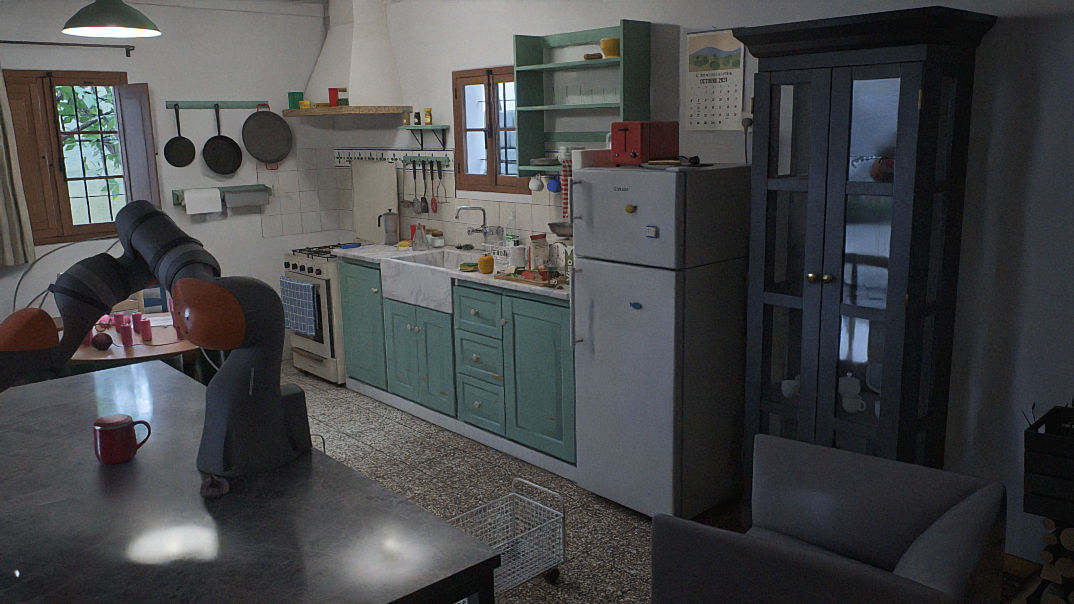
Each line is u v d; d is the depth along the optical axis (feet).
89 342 12.153
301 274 18.545
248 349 6.544
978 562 6.134
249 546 5.307
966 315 10.227
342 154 20.448
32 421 7.722
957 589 5.660
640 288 11.159
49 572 5.046
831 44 9.465
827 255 9.940
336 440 15.192
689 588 6.694
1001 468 10.201
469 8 16.198
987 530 6.503
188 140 18.195
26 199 16.418
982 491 7.165
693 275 10.935
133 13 11.845
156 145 17.940
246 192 19.007
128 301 15.490
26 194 16.407
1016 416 9.983
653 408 11.312
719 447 11.874
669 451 11.217
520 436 13.908
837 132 9.618
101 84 17.075
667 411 11.136
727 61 12.134
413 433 15.454
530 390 13.541
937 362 10.116
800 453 8.162
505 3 15.431
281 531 5.496
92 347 12.135
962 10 8.820
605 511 12.177
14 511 5.878
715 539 6.492
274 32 19.336
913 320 9.500
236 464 6.389
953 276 10.095
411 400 16.470
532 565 10.732
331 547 5.271
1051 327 9.558
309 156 20.299
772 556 6.229
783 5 11.387
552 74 14.808
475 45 16.235
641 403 11.461
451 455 14.381
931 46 8.892
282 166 19.873
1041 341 9.657
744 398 12.139
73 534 5.520
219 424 6.424
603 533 11.527
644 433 11.504
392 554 5.168
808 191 9.996
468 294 14.372
